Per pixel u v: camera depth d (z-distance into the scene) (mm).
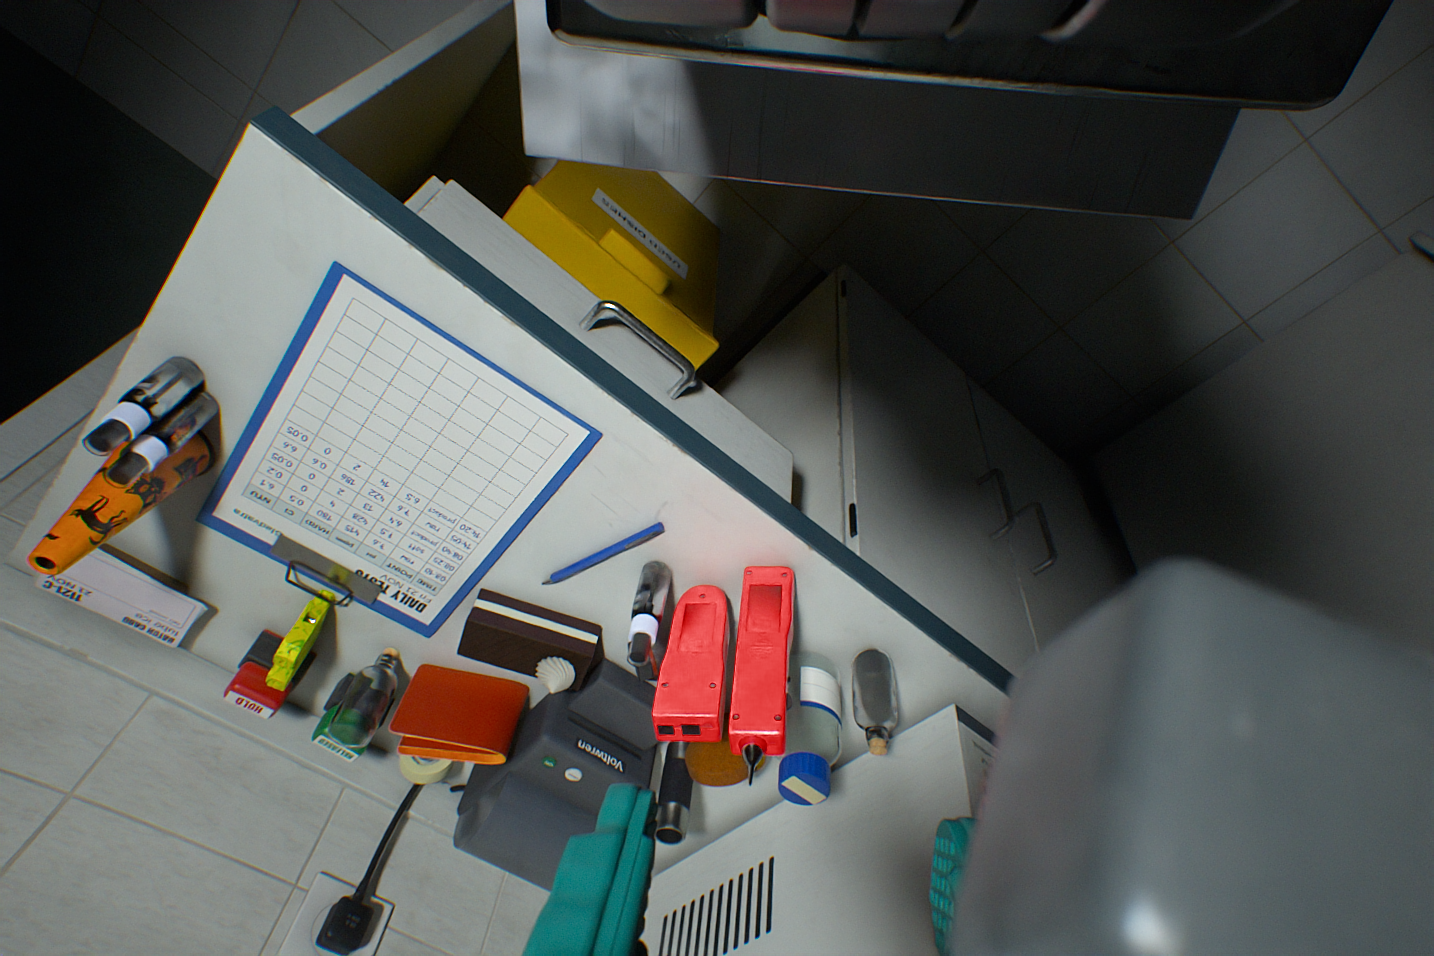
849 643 853
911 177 559
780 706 674
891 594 832
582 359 711
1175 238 1486
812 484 1062
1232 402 1501
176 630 890
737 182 1489
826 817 915
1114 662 52
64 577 858
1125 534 1507
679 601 797
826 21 147
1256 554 1296
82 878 796
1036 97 527
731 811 1030
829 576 805
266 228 655
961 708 892
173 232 1641
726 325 1644
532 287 772
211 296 692
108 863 811
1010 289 1558
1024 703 65
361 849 952
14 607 866
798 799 789
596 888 163
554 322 715
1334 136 1382
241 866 872
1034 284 1549
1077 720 54
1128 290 1543
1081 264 1523
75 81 1505
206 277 683
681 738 712
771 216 1517
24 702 841
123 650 901
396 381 716
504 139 1485
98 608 880
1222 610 51
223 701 933
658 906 1056
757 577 789
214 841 870
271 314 696
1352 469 1263
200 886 843
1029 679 66
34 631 865
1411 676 50
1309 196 1433
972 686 872
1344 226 1456
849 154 554
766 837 972
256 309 695
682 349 1208
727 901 962
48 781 818
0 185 1624
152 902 815
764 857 956
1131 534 1496
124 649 902
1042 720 60
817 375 1257
